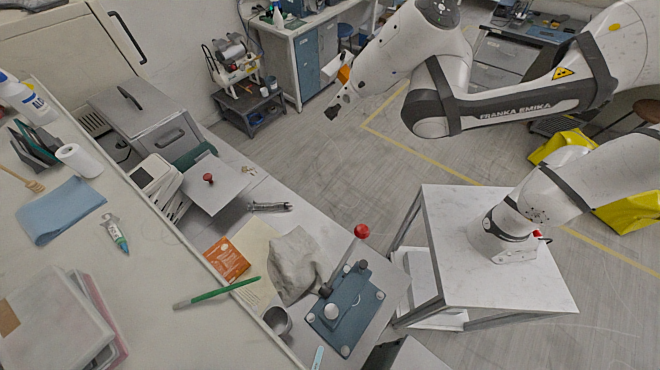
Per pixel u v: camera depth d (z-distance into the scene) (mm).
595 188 480
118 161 1047
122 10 1544
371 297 706
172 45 1854
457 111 359
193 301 406
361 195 1942
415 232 1751
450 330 1298
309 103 2644
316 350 645
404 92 2736
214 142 1106
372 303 697
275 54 2297
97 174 579
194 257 463
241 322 398
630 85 306
